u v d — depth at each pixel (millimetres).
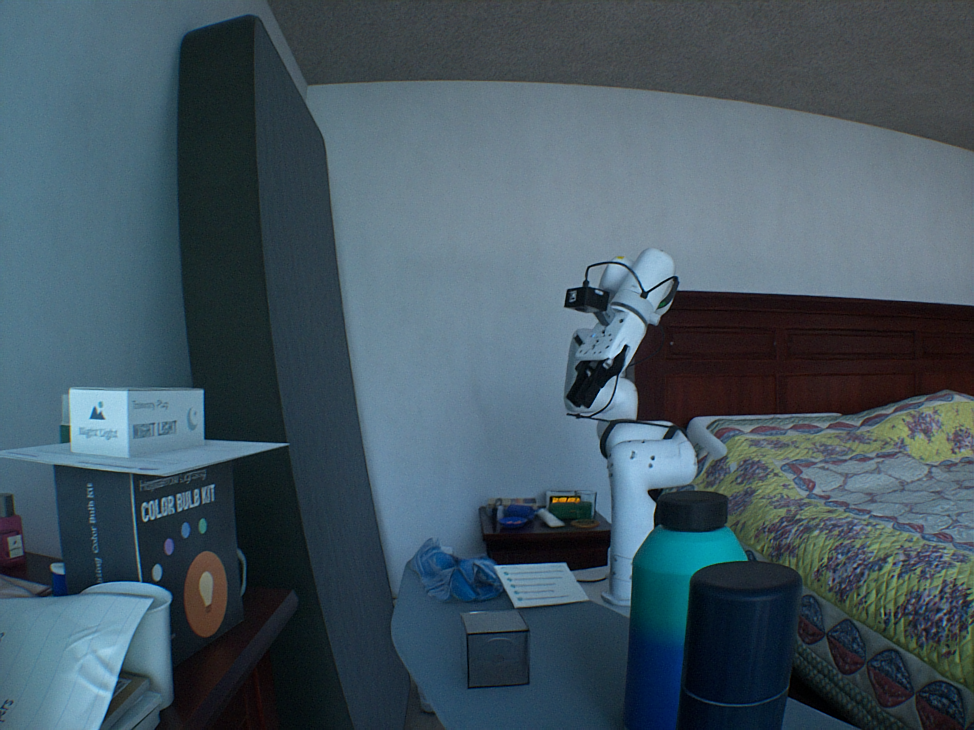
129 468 433
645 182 2749
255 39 1323
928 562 965
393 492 2620
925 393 2660
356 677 1416
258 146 1323
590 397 1082
